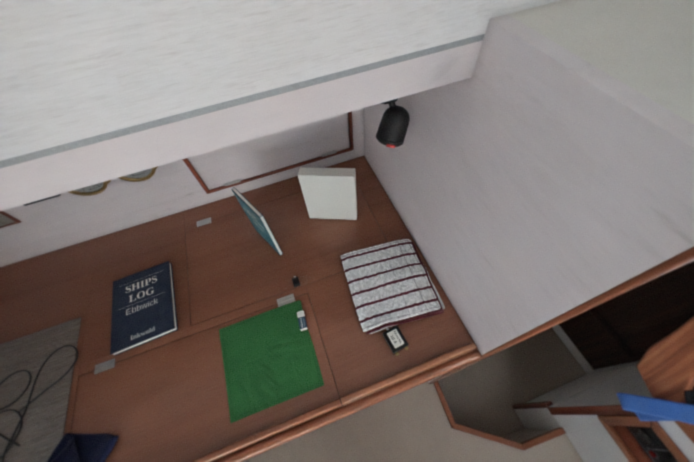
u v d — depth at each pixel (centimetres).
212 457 71.2
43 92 31.9
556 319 49.8
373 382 79.7
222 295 96.8
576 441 131.0
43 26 27.9
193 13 31.0
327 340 86.6
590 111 34.0
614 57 35.4
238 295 96.4
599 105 32.9
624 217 34.2
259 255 104.2
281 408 77.8
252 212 87.6
